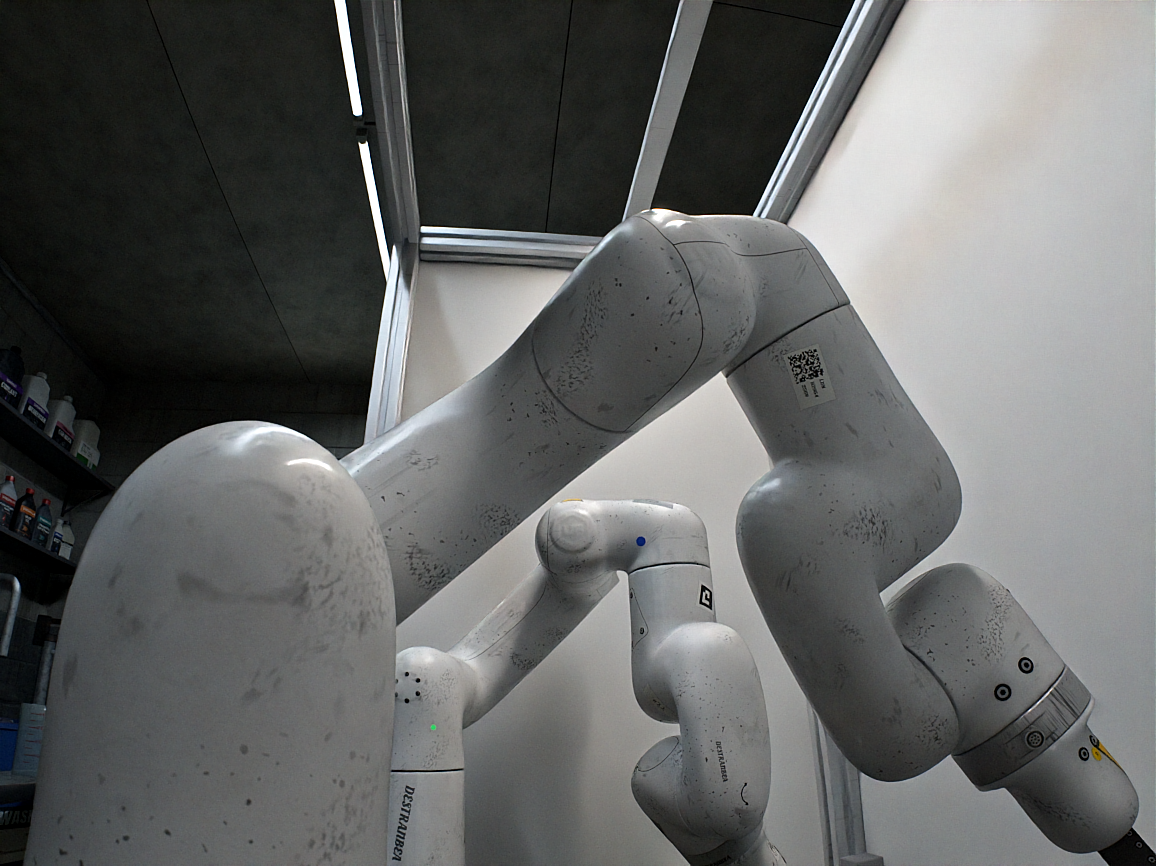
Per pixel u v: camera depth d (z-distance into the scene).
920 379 0.623
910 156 0.628
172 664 0.099
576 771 0.684
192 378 3.119
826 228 0.819
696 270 0.234
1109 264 0.387
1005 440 0.500
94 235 2.123
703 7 0.663
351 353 3.009
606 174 2.101
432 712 0.492
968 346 0.549
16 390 2.101
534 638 0.642
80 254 2.203
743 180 2.138
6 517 2.026
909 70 0.615
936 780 0.545
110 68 1.526
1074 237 0.419
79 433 2.591
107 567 0.105
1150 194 0.347
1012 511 0.488
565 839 0.647
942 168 0.576
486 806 0.652
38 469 2.464
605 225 2.325
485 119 1.872
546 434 0.302
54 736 0.093
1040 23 0.425
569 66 1.718
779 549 0.272
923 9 0.578
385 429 0.802
